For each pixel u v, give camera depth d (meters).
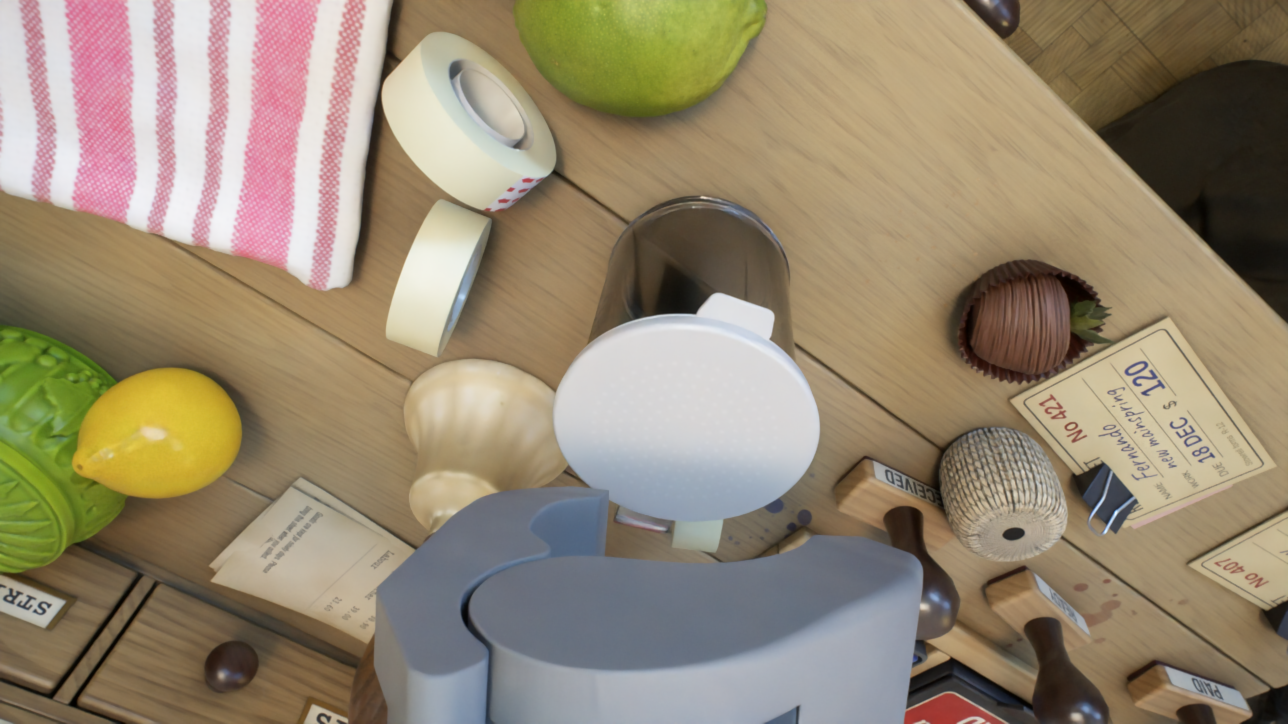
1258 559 0.378
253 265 0.329
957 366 0.328
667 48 0.206
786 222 0.295
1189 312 0.302
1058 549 0.390
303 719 0.465
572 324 0.333
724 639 0.119
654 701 0.109
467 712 0.106
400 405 0.371
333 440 0.391
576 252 0.311
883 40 0.252
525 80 0.270
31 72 0.272
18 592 0.417
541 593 0.130
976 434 0.339
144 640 0.440
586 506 0.197
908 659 0.161
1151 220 0.280
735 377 0.222
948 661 0.448
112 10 0.257
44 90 0.275
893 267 0.302
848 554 0.169
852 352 0.328
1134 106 0.977
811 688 0.127
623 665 0.109
